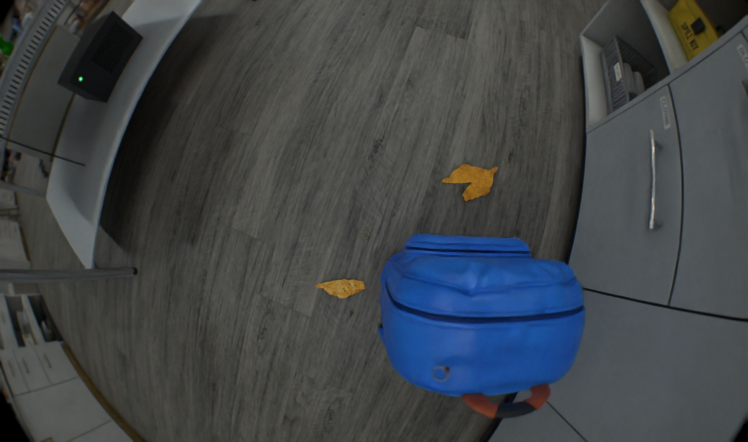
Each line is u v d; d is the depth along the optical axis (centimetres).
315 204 70.3
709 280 13.8
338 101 73.8
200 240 70.6
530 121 70.8
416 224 68.6
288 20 79.7
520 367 22.6
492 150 70.1
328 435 61.3
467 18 76.6
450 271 28.4
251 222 70.5
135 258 71.1
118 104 55.0
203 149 74.4
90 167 52.9
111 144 52.9
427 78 73.6
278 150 72.8
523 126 70.7
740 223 9.1
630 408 18.3
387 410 62.2
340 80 74.7
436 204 69.0
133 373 64.9
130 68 57.0
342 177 70.9
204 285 68.8
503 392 22.4
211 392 64.0
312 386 63.9
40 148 48.9
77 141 55.8
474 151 70.3
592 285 43.2
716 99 12.7
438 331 24.8
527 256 42.1
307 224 69.7
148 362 65.7
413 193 69.6
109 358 65.9
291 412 62.8
